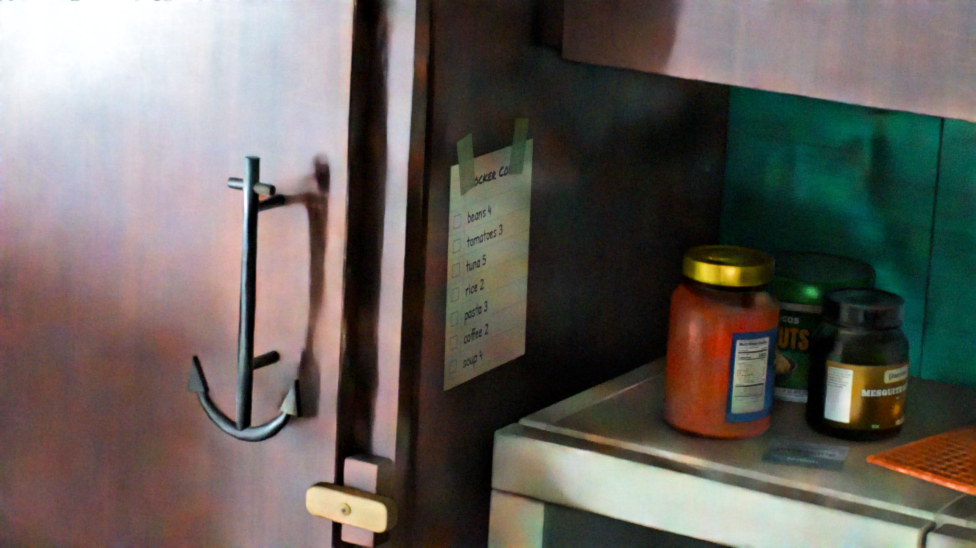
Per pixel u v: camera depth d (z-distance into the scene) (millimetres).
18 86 2034
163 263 1992
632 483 1935
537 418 2016
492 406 2034
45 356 2065
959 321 2214
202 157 1957
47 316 2058
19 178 2049
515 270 2025
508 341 2034
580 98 2070
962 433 2021
